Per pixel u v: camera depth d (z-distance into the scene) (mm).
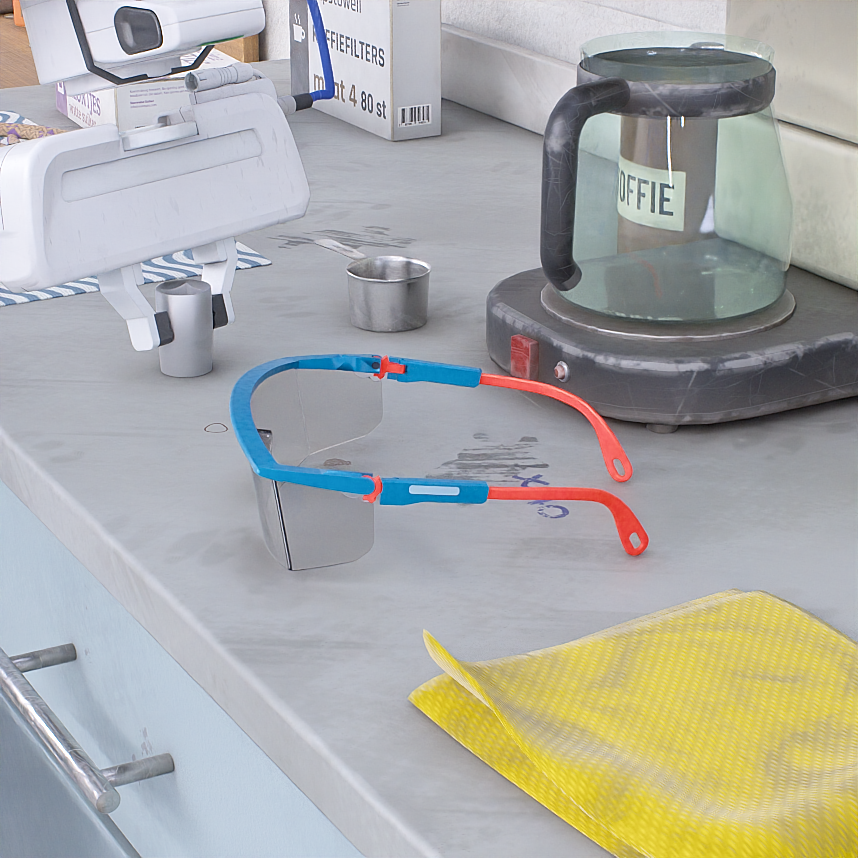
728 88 1056
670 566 920
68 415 1098
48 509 1023
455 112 1771
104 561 960
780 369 1070
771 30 1177
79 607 1074
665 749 756
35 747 1195
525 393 1127
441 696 797
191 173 1143
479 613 877
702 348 1070
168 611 895
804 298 1149
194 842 979
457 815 729
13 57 2264
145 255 1118
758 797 721
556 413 1098
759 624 849
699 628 846
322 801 781
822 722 774
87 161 1091
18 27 2431
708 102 1055
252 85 1196
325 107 1767
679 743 760
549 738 755
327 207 1486
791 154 1181
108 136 1090
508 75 1719
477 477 1017
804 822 689
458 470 1025
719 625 849
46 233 1070
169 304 1137
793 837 682
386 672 828
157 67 1111
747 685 801
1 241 1078
